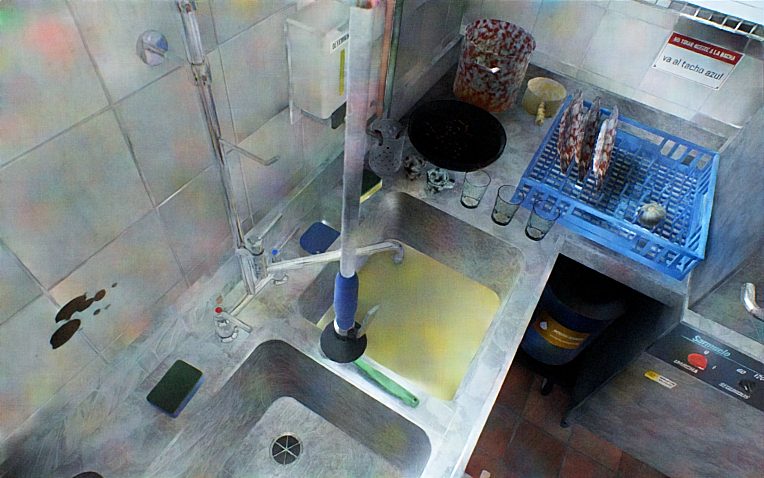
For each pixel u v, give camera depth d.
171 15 0.640
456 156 1.432
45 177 0.586
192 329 1.010
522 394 1.913
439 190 1.327
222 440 1.059
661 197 1.421
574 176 1.439
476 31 1.609
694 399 1.313
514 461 1.743
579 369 2.009
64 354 0.748
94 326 0.779
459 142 1.476
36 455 0.764
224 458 1.116
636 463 1.781
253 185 1.010
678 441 1.472
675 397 1.348
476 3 1.659
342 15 0.863
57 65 0.538
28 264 0.620
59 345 0.729
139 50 0.613
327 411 1.175
